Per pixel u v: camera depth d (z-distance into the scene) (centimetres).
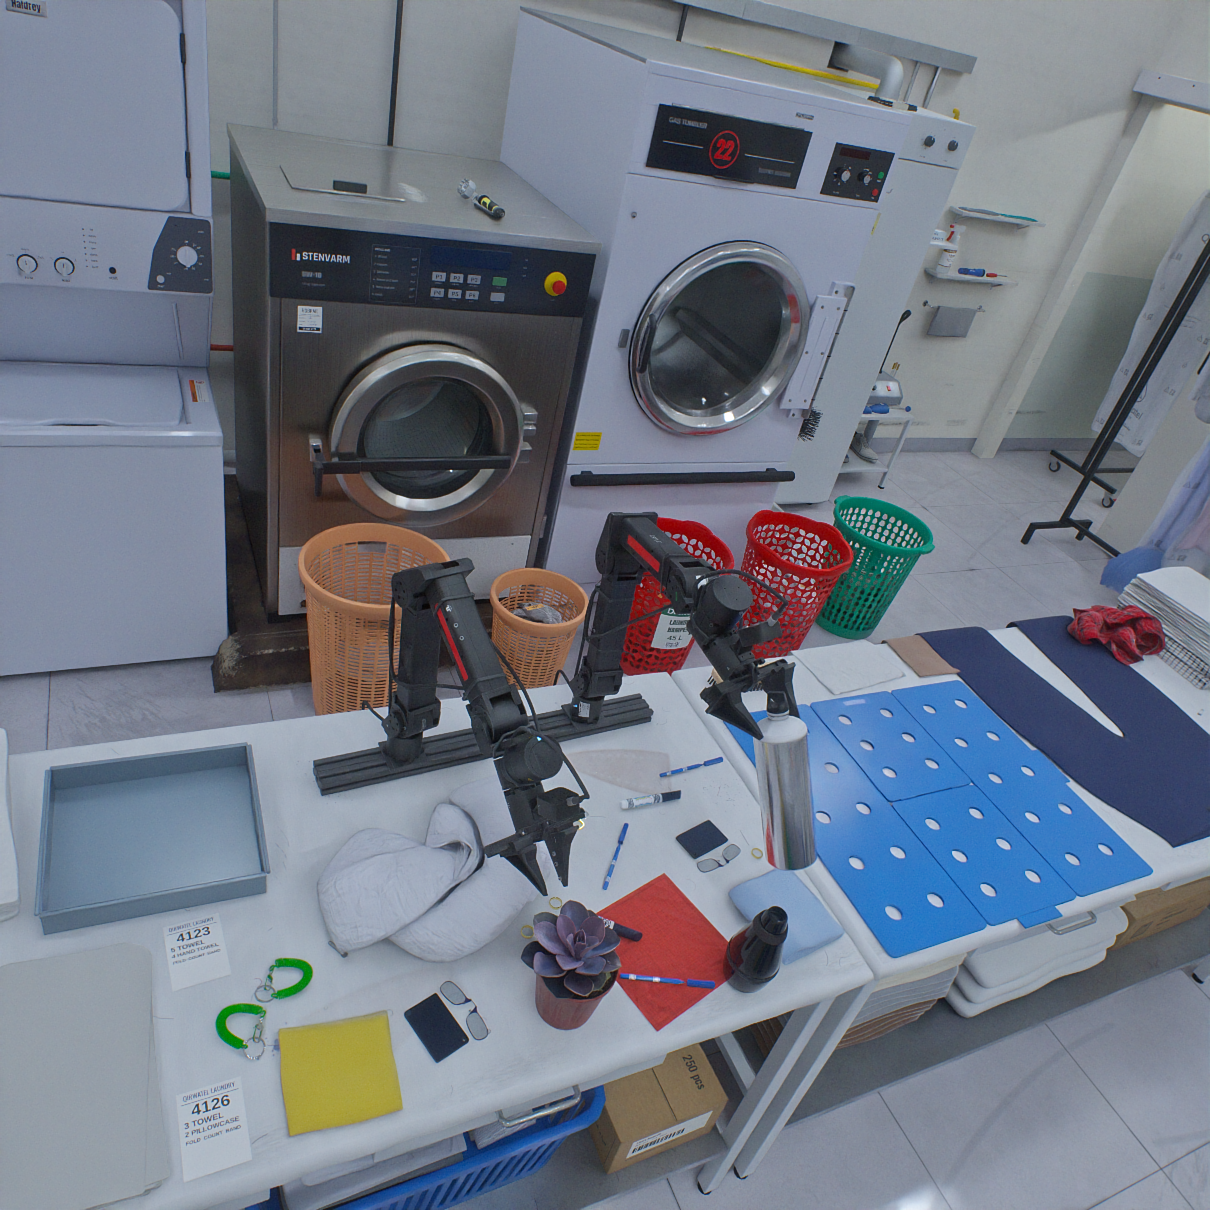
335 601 244.8
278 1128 113.6
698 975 143.3
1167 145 512.8
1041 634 252.0
